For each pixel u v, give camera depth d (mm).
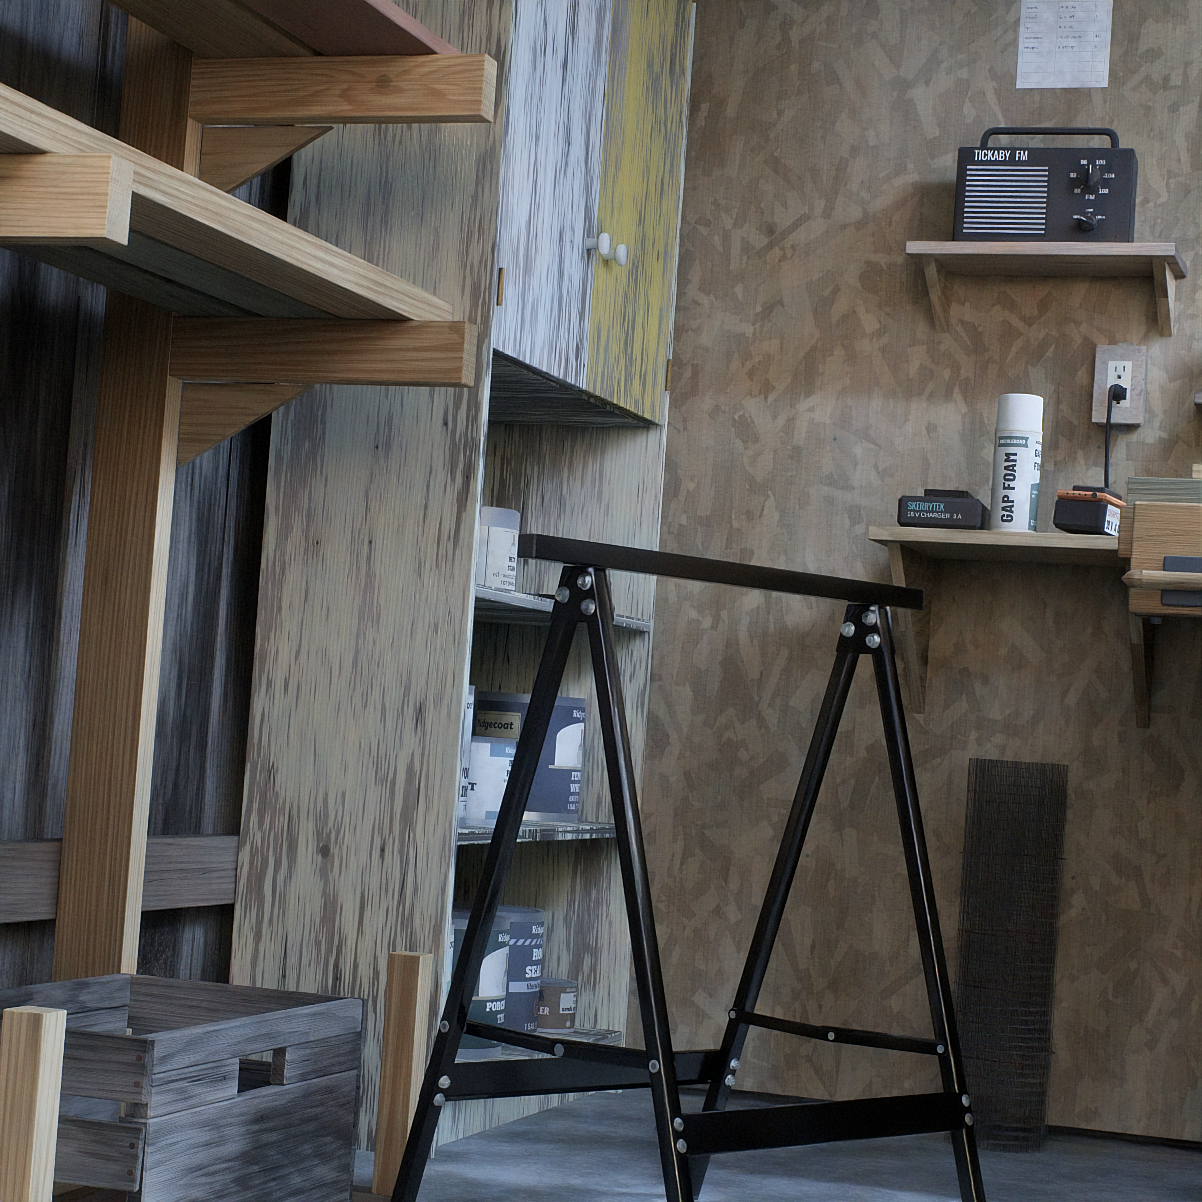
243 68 3012
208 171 3060
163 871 3257
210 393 3039
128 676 3003
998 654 3998
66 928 3005
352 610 3423
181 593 3348
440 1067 2798
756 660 4116
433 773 3371
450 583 3382
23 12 2924
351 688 3416
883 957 4021
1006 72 4057
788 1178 3380
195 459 3366
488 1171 3274
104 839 2998
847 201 4122
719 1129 2607
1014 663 3990
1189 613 3137
